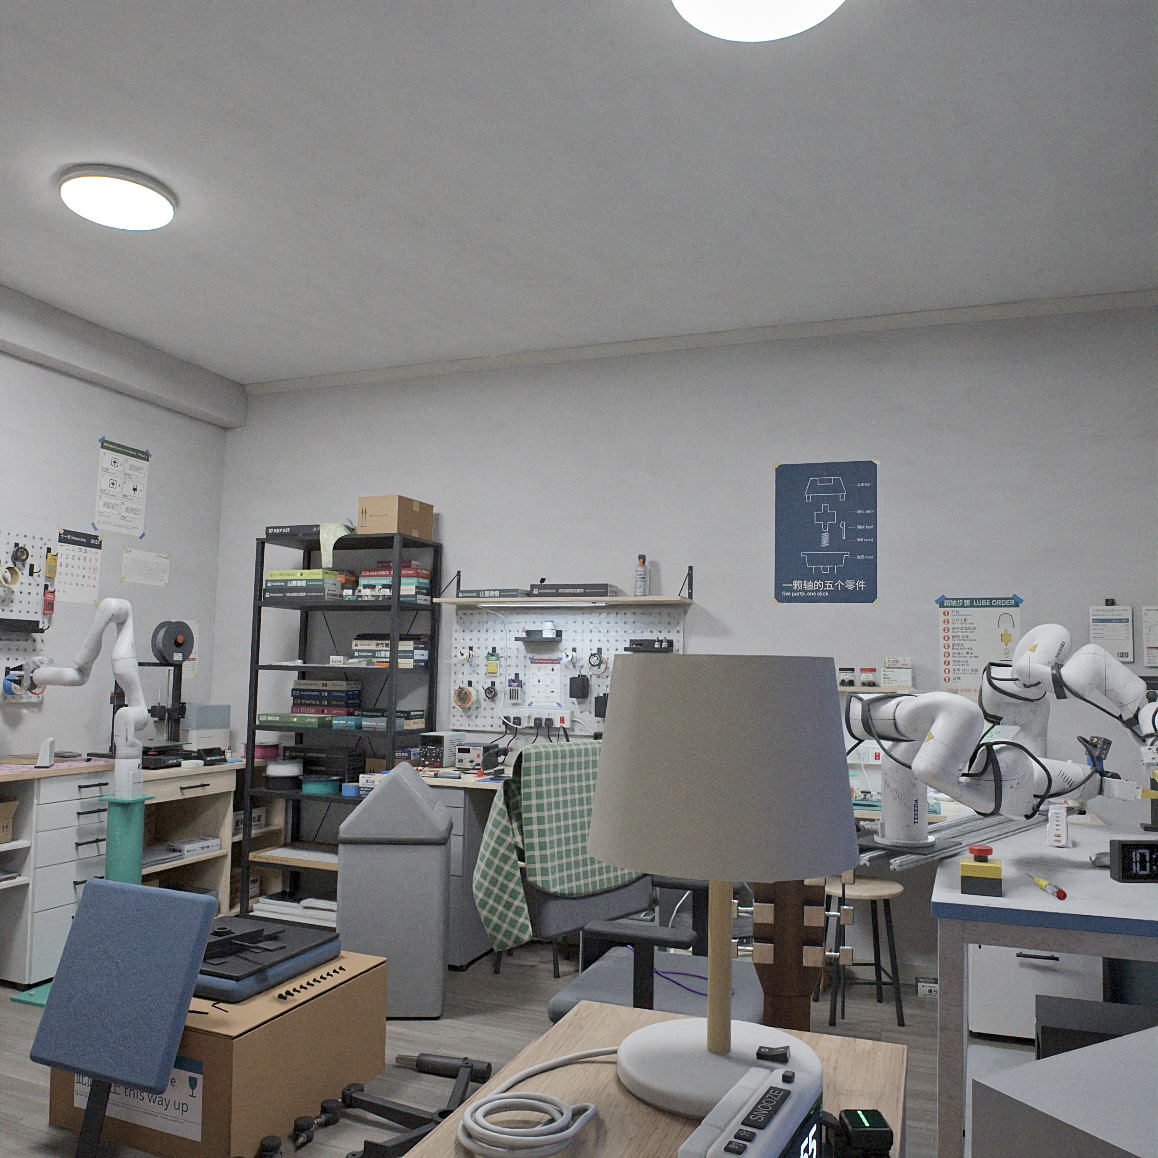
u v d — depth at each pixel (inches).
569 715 165.44
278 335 168.60
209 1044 86.86
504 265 137.60
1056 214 117.51
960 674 145.51
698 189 114.34
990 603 144.97
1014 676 96.33
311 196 117.53
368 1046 106.54
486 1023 125.13
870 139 102.22
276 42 87.49
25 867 131.99
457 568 178.51
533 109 98.21
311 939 107.69
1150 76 88.86
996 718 100.27
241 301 152.62
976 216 118.91
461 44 87.71
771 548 157.95
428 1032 121.46
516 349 174.46
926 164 106.94
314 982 101.38
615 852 25.29
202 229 126.79
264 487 196.55
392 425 186.82
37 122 100.61
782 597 156.47
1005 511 145.55
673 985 86.69
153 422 182.55
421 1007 125.47
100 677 169.66
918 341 152.71
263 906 169.28
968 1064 91.50
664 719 25.07
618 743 26.17
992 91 92.63
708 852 23.83
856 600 152.21
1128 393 140.87
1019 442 145.78
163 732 183.65
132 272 141.16
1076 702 139.39
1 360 151.55
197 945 89.31
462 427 181.14
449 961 146.16
